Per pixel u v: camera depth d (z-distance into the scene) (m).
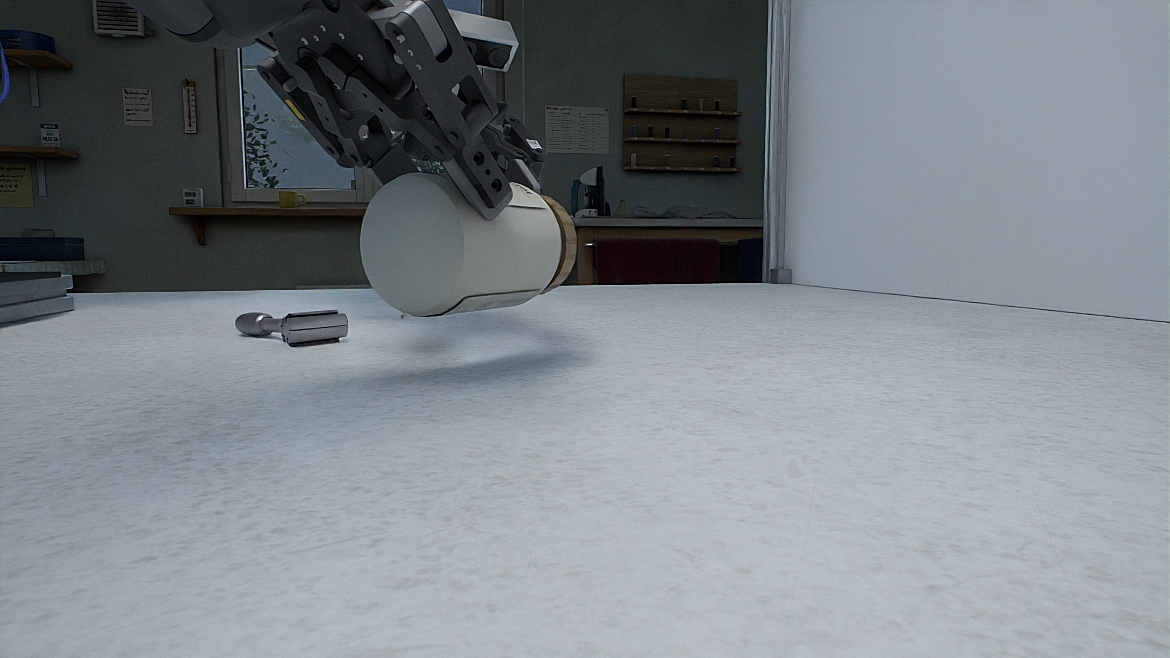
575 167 3.452
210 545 0.182
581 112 3.431
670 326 0.664
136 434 0.289
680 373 0.423
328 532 0.190
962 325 0.667
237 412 0.327
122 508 0.208
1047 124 0.810
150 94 3.042
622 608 0.150
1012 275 0.863
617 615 0.147
